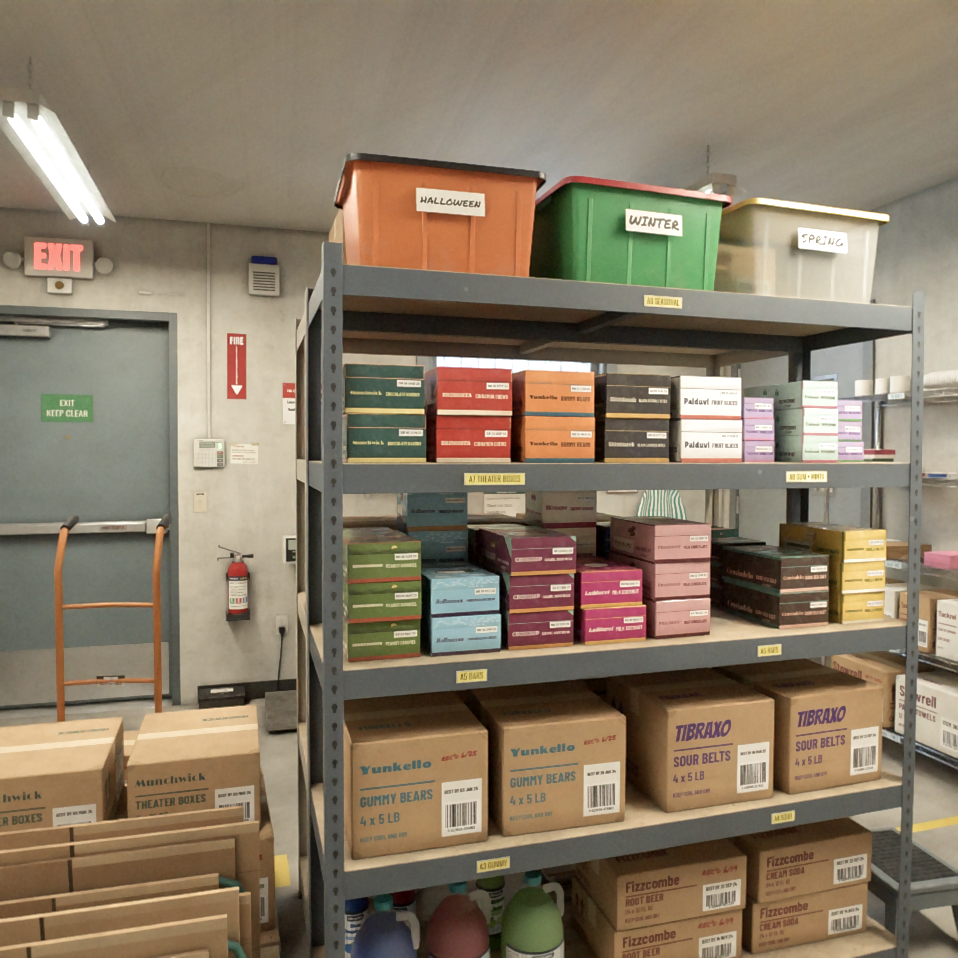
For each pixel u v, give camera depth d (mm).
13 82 2641
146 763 2039
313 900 2020
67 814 1978
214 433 4348
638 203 1805
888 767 3482
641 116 2925
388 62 2523
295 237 4445
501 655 1690
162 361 4382
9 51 2433
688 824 1818
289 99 2790
